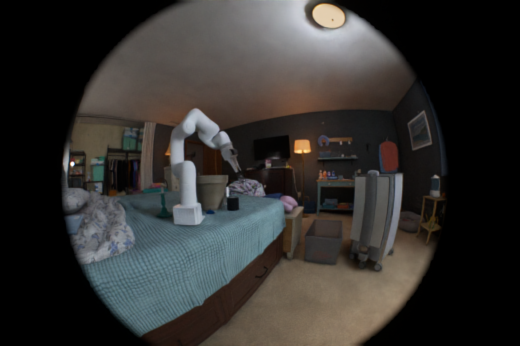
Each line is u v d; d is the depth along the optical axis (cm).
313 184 315.5
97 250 16.2
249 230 68.5
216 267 46.8
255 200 119.6
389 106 179.3
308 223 235.5
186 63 128.9
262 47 117.1
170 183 286.0
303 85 198.3
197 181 78.6
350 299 56.0
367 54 81.3
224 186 87.9
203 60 131.3
